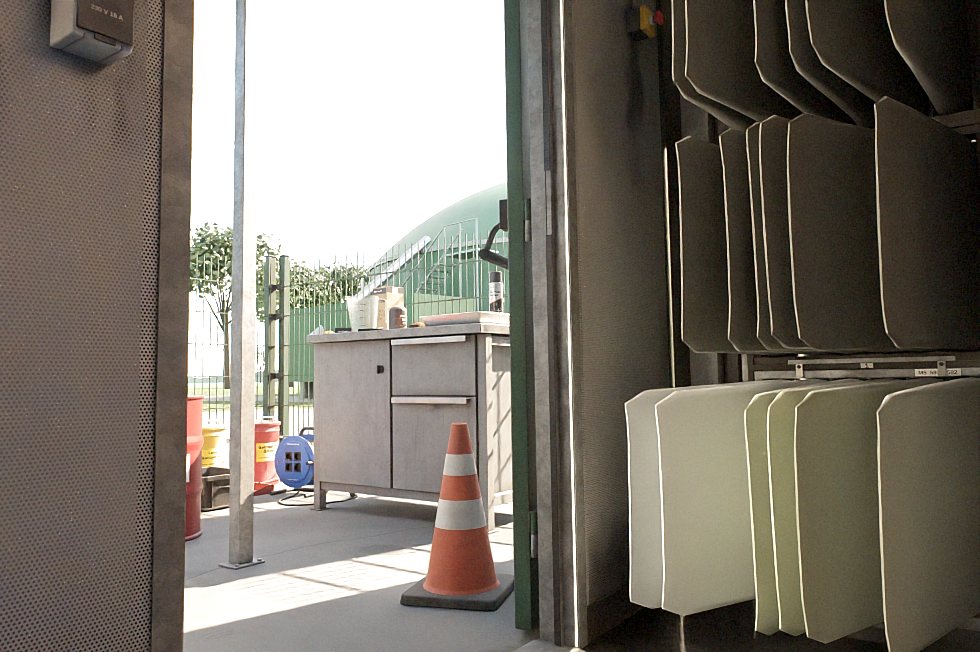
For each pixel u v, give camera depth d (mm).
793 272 1521
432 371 3170
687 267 1678
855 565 1555
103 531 833
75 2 788
